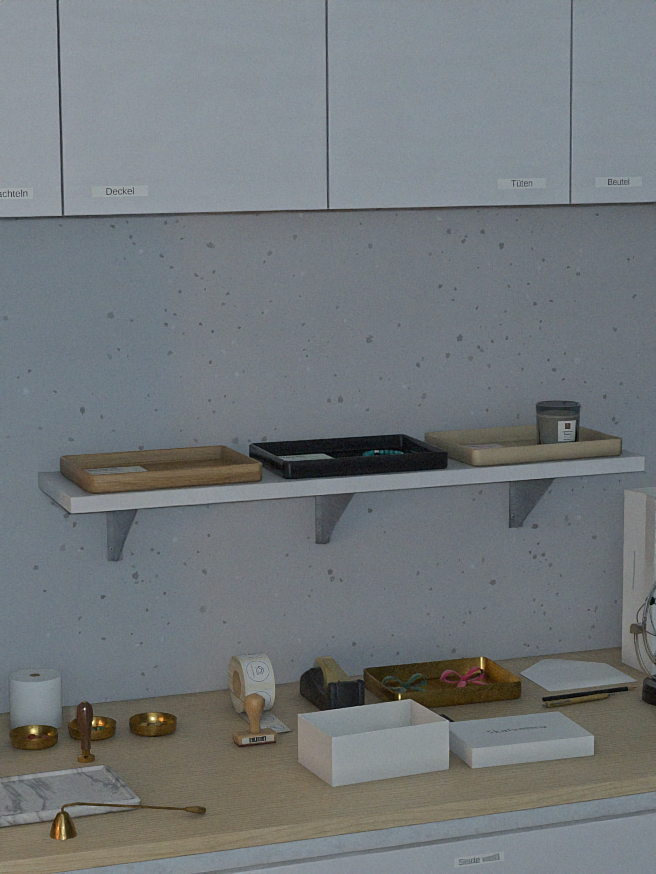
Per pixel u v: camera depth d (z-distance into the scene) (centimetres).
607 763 286.7
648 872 283.0
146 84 260.2
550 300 336.9
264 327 320.2
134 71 259.4
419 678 330.6
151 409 315.7
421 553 335.4
